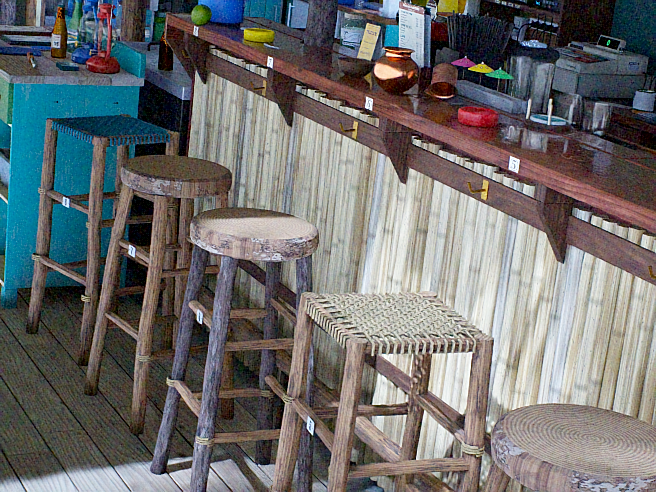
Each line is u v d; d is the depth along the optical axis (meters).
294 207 4.489
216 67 4.971
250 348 3.684
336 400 4.025
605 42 6.173
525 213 3.322
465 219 3.570
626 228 3.024
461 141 3.358
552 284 3.271
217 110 5.007
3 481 3.851
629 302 3.032
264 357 4.018
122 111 5.215
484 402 3.046
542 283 3.291
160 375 4.750
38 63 5.275
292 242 3.611
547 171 3.054
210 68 5.020
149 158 4.352
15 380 4.564
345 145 4.149
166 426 3.957
